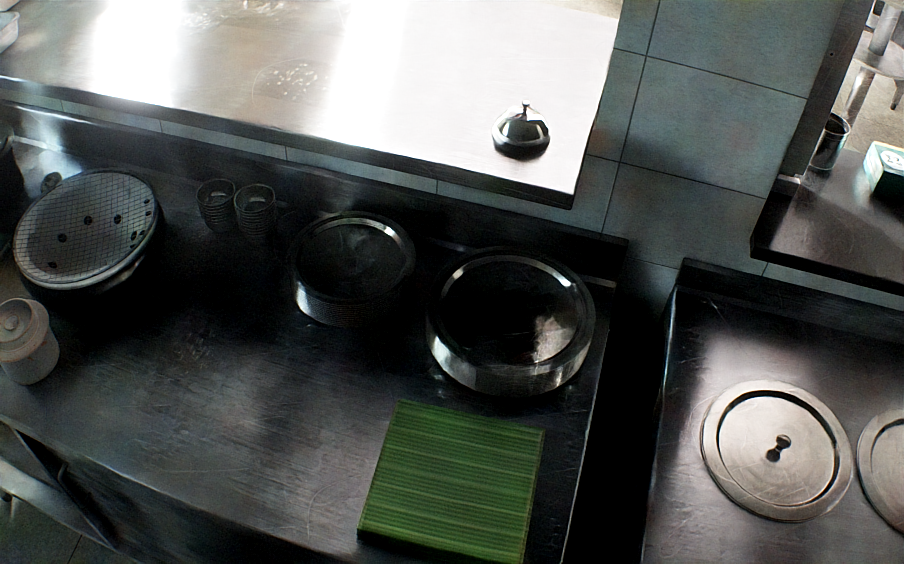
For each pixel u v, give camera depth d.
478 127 1.053
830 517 0.994
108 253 1.152
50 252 1.107
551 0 4.026
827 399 1.156
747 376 1.173
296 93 1.064
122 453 0.942
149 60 1.096
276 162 1.296
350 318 1.155
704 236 1.239
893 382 1.197
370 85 1.099
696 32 0.988
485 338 1.130
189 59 1.107
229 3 1.258
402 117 1.049
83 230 1.171
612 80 1.072
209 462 0.964
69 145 1.381
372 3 1.299
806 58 0.974
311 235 1.235
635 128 1.122
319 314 1.157
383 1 1.309
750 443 1.082
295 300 1.189
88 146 1.369
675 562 0.926
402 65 1.151
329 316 1.152
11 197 1.235
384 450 0.998
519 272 1.238
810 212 1.265
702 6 0.959
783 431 1.104
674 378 1.154
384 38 1.208
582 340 1.138
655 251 1.286
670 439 1.070
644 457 1.138
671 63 1.031
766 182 1.136
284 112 1.026
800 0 0.916
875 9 4.608
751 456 1.065
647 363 1.405
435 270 1.295
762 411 1.129
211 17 1.214
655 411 1.154
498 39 1.248
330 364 1.122
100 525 1.342
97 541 1.434
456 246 1.337
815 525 0.983
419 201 1.284
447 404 1.102
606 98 1.096
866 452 1.079
